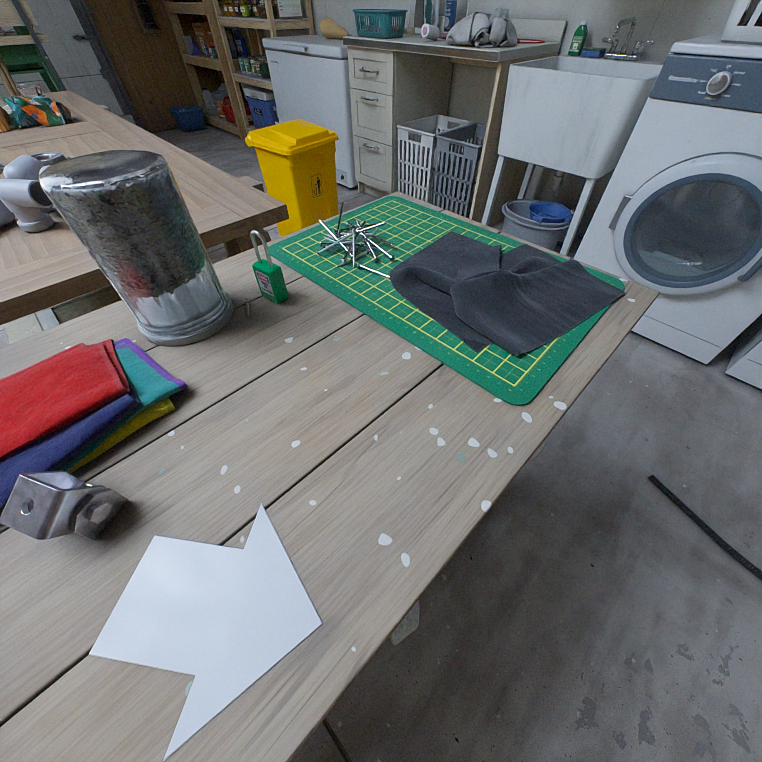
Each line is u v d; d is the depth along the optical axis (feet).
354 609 0.716
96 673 0.649
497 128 5.836
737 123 3.354
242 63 10.515
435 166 6.837
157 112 12.564
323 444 0.979
